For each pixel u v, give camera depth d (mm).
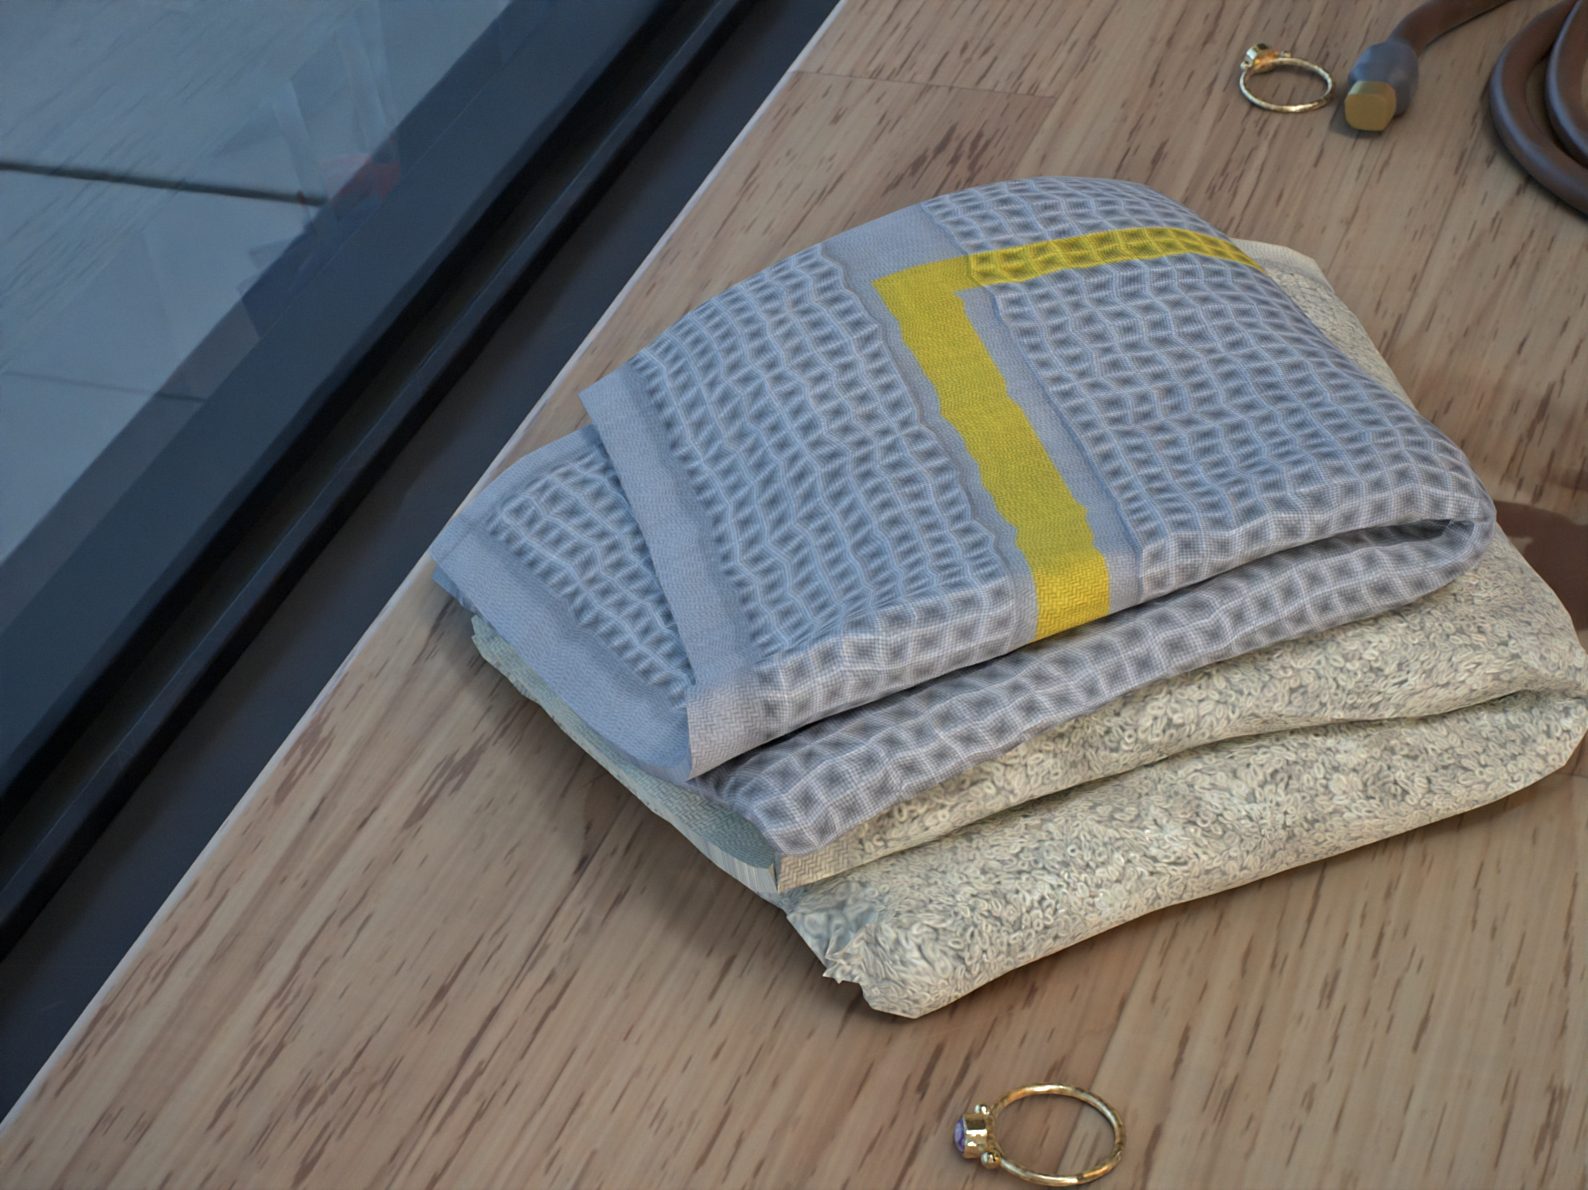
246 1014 538
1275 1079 511
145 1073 528
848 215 728
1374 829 544
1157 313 589
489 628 600
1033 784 529
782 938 544
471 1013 535
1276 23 787
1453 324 678
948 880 526
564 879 559
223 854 570
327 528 756
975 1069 517
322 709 600
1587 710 546
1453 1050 514
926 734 515
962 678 523
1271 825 536
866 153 749
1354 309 685
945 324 590
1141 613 527
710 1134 510
